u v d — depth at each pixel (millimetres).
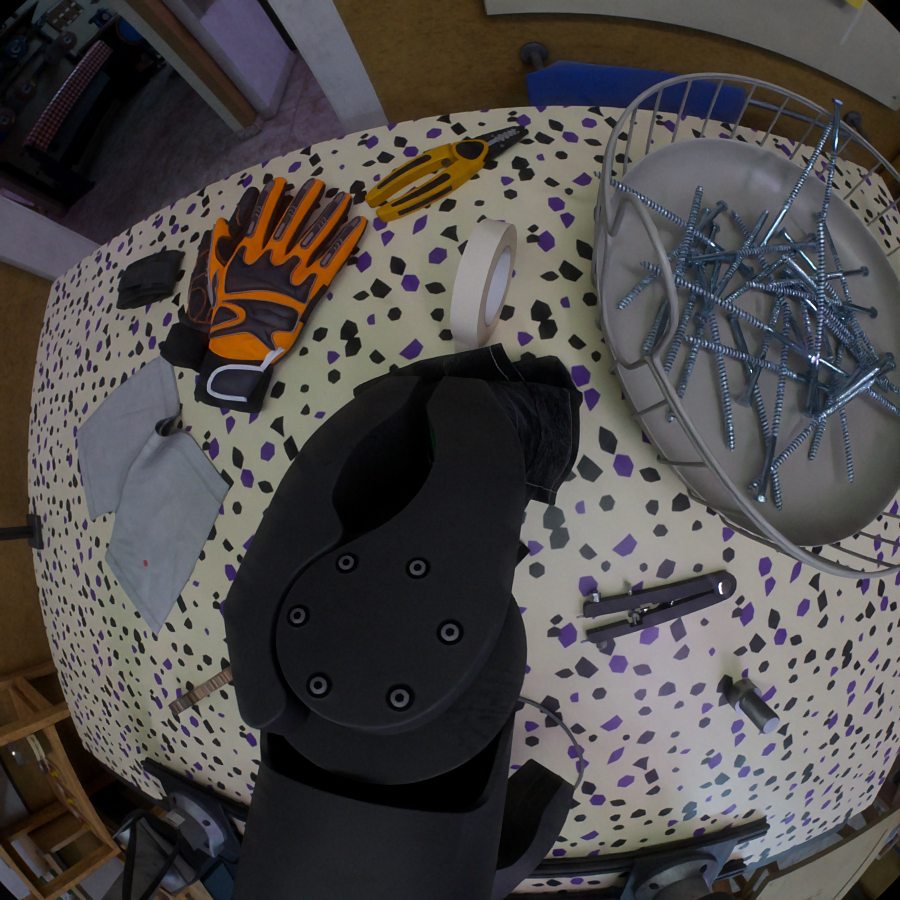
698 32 248
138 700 388
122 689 396
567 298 312
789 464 265
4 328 547
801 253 251
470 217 330
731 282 281
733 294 274
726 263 282
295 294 320
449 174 320
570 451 271
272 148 1420
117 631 396
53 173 1448
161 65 1031
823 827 201
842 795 204
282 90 1435
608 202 180
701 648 276
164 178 1577
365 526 126
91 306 436
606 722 287
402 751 67
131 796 685
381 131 354
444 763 65
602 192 185
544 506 308
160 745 381
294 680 67
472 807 63
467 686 74
